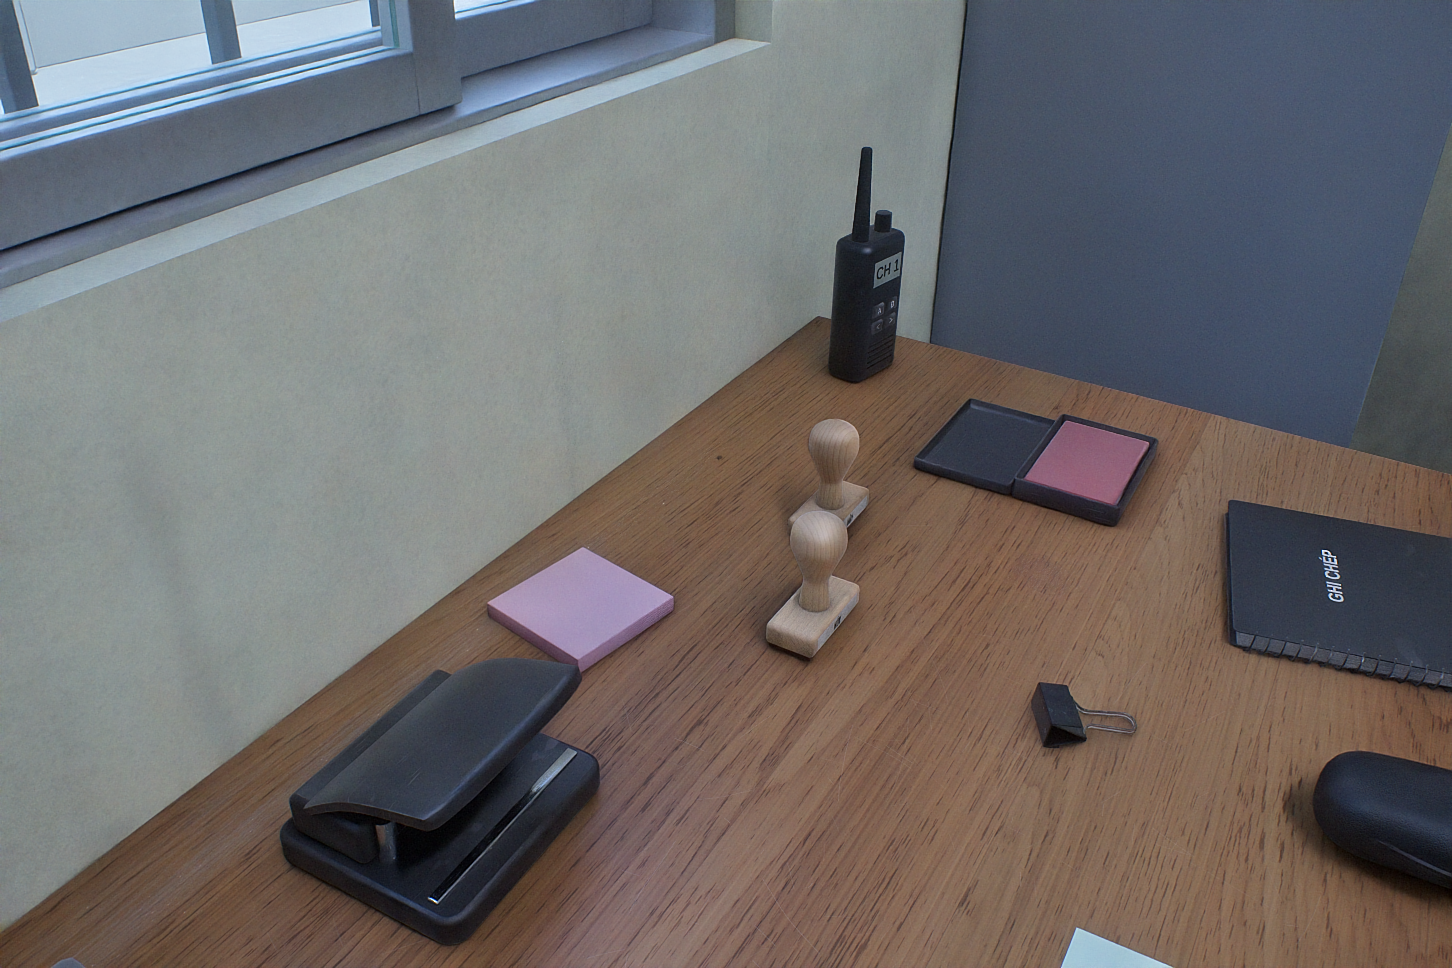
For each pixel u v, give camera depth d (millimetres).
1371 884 537
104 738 526
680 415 908
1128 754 607
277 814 562
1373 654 659
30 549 469
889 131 1105
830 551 647
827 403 927
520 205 675
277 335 549
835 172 1027
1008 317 1307
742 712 629
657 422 881
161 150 518
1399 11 996
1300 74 1056
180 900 518
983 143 1234
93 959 491
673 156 799
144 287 482
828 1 928
